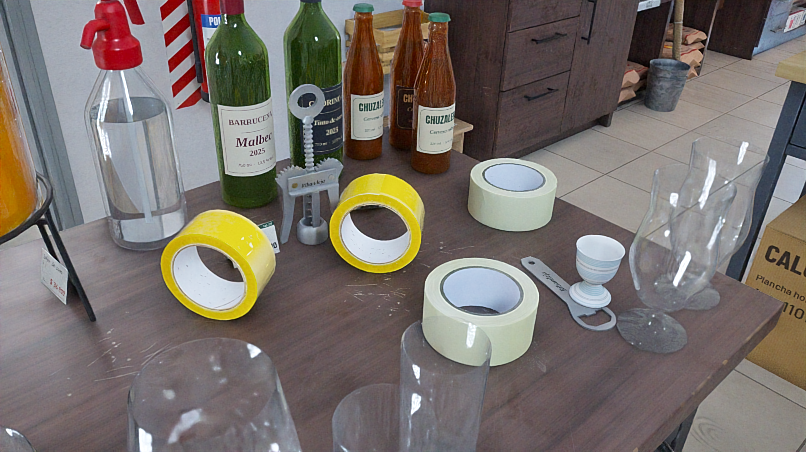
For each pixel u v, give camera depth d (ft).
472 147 9.624
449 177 3.241
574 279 2.542
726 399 5.992
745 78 13.911
